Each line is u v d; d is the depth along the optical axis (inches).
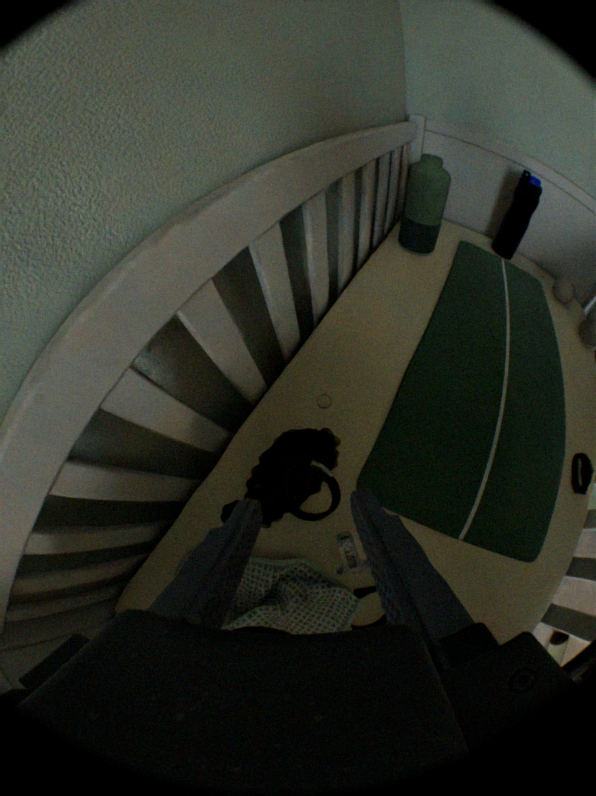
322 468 11.21
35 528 4.67
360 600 7.96
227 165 6.96
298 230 12.98
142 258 5.03
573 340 11.87
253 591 8.94
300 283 16.49
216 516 11.99
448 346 13.85
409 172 12.65
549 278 15.32
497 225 17.34
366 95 9.12
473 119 10.25
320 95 7.11
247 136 6.60
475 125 10.74
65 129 2.20
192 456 15.55
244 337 14.21
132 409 7.25
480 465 10.28
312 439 12.99
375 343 15.24
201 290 7.48
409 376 13.59
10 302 3.59
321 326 16.62
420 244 17.00
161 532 12.72
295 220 12.23
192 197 6.82
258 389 14.85
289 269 14.45
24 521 3.95
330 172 8.96
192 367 11.65
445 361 13.45
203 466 17.61
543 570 5.78
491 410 11.44
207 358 12.31
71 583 6.41
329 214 14.72
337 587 8.59
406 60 7.85
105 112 2.65
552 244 13.14
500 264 16.53
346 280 18.56
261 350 16.66
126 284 5.00
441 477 10.59
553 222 11.31
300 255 14.61
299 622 8.24
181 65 2.75
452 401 12.28
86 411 5.46
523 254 17.22
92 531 7.33
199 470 17.35
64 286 4.90
